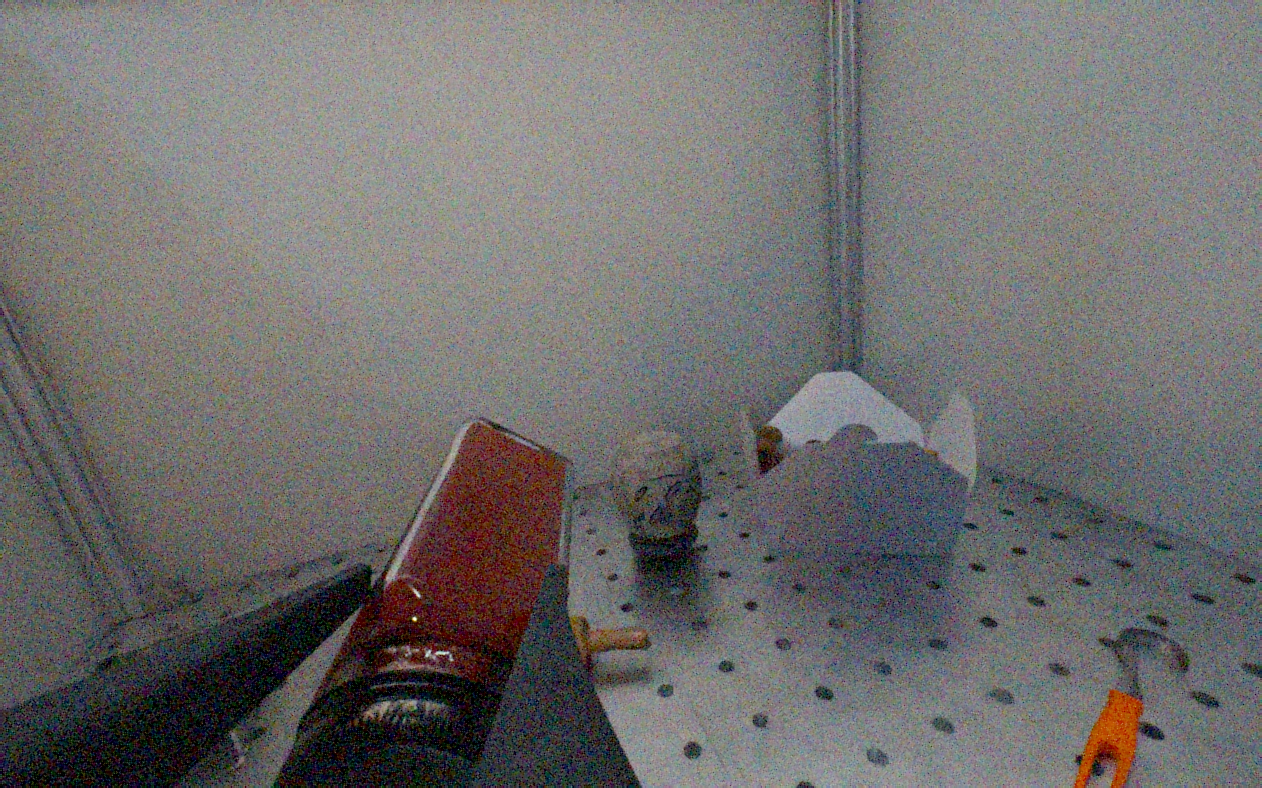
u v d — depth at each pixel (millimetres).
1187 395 428
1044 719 315
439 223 595
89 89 477
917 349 688
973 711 327
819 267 767
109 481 556
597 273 666
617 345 698
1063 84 464
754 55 661
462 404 653
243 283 550
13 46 456
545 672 63
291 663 85
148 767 58
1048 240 504
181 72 494
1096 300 476
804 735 328
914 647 381
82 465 536
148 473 565
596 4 591
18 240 487
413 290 603
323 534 638
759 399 791
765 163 701
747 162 693
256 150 527
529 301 648
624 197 653
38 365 510
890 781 294
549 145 611
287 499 616
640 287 689
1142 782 275
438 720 84
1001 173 533
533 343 662
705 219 694
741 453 767
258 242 546
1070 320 501
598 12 594
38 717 51
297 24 513
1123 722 297
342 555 642
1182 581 405
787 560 503
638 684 385
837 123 698
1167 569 420
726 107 666
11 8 450
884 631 400
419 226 589
